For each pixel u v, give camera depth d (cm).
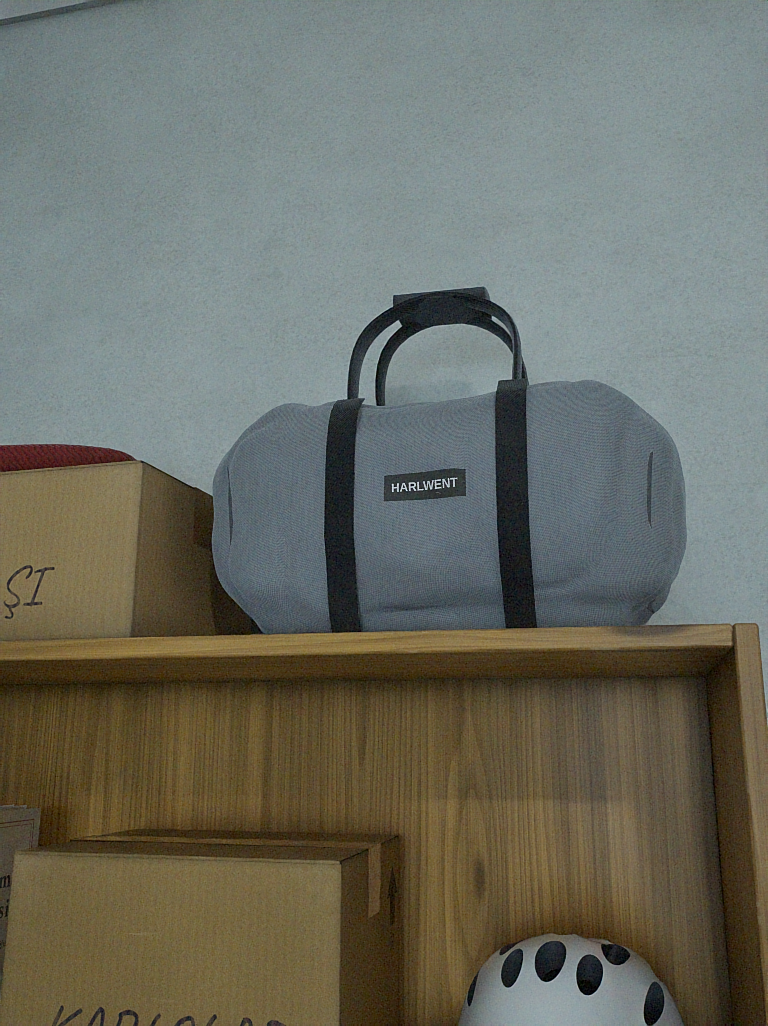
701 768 98.0
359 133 128.0
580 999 72.5
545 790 101.4
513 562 80.9
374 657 80.8
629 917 96.5
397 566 83.3
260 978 77.8
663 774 98.8
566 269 115.9
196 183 132.9
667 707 100.2
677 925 95.3
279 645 79.7
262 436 90.1
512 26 125.8
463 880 101.4
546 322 115.0
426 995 99.7
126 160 137.0
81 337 131.8
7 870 99.1
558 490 81.2
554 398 84.5
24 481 93.3
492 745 103.8
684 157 115.4
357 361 94.5
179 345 127.4
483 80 125.1
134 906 81.5
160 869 81.7
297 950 77.7
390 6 131.5
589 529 80.1
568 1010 71.8
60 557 90.1
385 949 92.2
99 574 88.4
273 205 128.8
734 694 72.7
